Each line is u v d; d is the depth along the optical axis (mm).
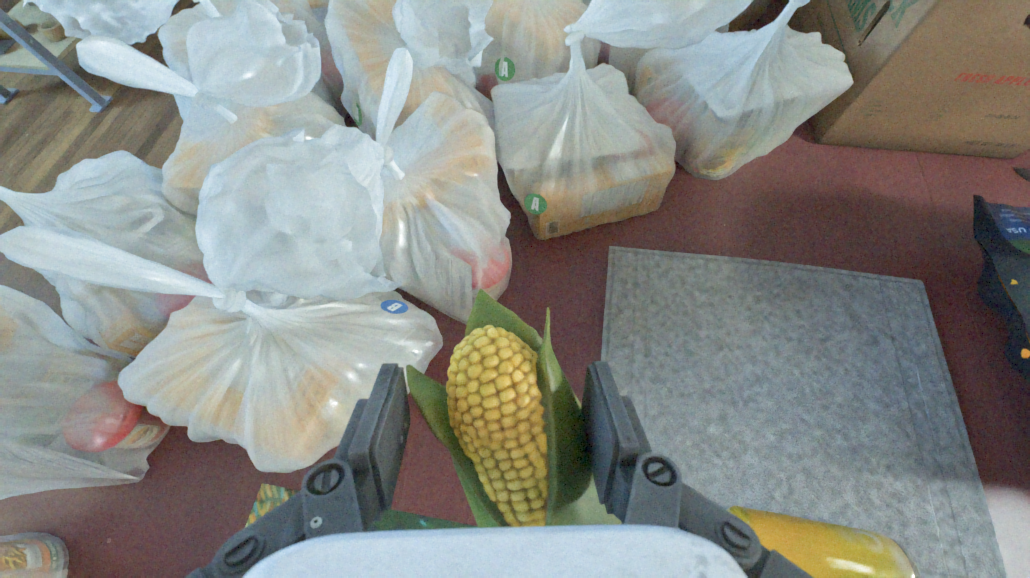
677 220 594
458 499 447
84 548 441
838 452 447
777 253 563
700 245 574
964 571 396
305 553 75
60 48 1775
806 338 505
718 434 461
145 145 1790
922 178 608
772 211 594
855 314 516
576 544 77
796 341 504
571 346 518
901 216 581
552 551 76
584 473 138
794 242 570
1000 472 435
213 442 485
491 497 134
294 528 98
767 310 523
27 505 462
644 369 497
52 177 1731
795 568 95
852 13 586
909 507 421
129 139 1811
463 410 136
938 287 531
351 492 101
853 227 576
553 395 136
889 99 558
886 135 610
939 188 599
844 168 623
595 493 140
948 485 429
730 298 533
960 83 522
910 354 491
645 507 99
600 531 80
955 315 514
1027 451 443
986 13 448
